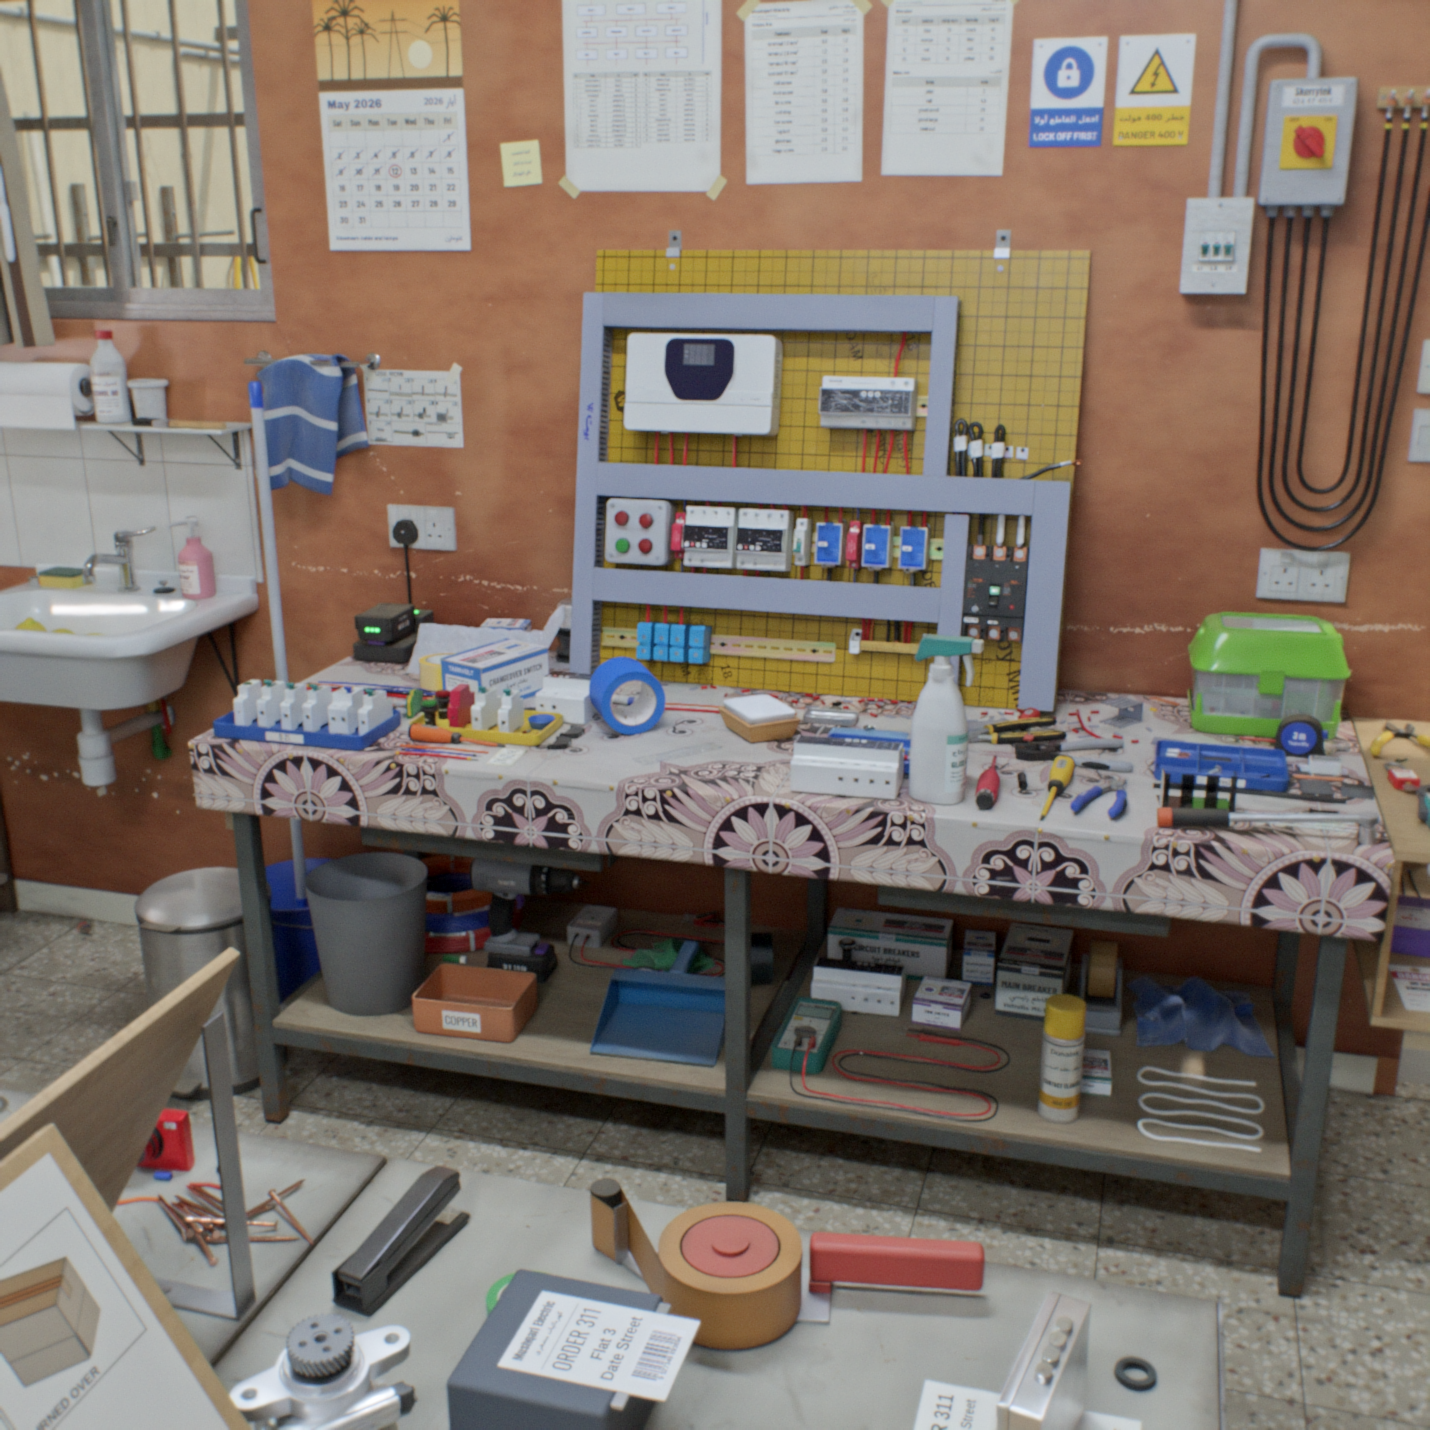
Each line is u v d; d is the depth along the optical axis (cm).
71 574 336.0
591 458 288.5
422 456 314.1
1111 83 258.9
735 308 278.1
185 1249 124.3
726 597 284.2
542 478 308.2
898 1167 274.9
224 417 324.1
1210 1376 110.3
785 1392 109.0
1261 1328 234.9
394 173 297.8
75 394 321.1
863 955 297.4
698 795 239.6
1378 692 275.6
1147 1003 285.0
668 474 284.8
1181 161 259.4
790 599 281.0
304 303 311.5
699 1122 288.8
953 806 233.1
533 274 296.4
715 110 278.0
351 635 331.0
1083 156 263.4
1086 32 257.7
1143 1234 256.6
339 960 279.7
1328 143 245.6
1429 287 254.6
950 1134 249.9
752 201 281.0
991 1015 283.0
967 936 298.2
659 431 290.7
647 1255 117.8
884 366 277.9
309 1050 314.4
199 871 302.3
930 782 233.0
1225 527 274.7
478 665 276.1
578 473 289.5
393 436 314.5
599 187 287.9
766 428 277.4
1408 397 260.3
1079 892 227.0
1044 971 277.6
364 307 308.1
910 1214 262.0
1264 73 252.2
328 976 283.4
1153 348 269.3
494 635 303.1
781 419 284.1
